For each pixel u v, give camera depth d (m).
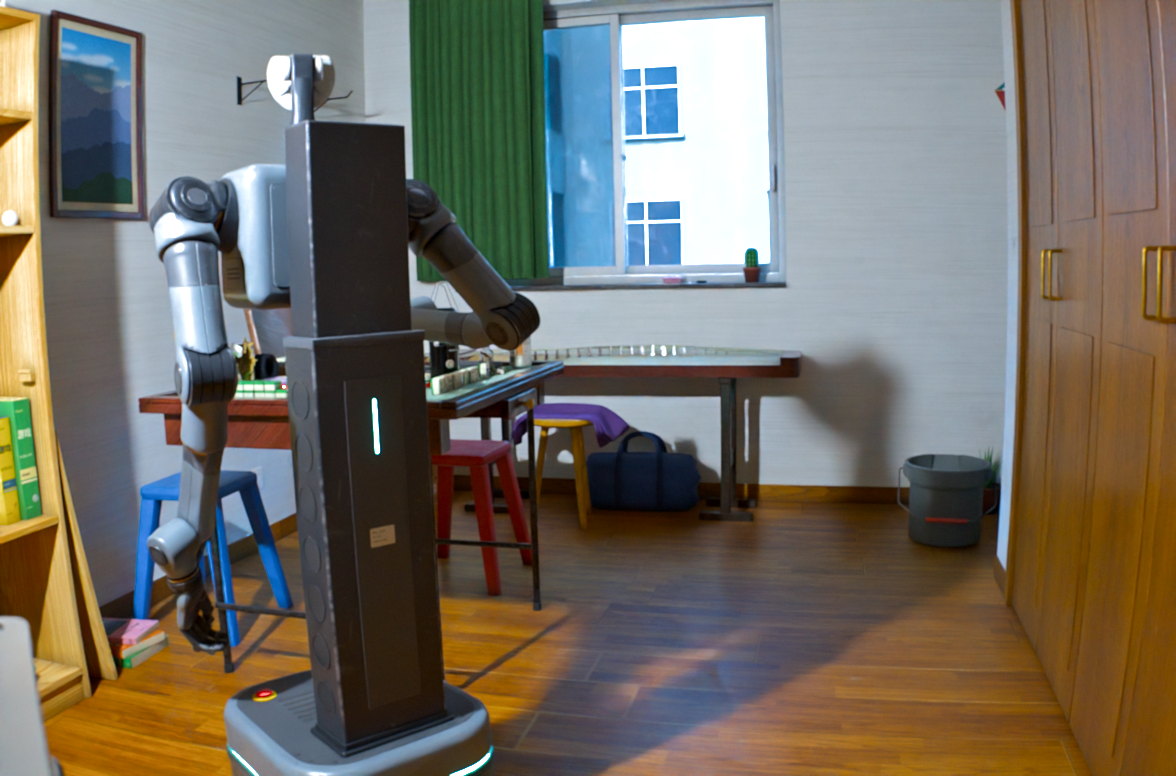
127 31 2.781
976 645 2.541
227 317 3.437
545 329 4.381
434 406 2.122
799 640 2.658
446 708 1.755
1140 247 1.614
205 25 3.207
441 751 1.632
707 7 4.124
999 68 3.736
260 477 3.646
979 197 3.835
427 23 4.202
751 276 4.121
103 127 2.729
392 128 1.552
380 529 1.586
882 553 3.420
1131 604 1.623
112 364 2.834
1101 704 1.760
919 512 3.494
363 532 1.565
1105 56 1.743
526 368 2.842
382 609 1.601
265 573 3.358
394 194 1.568
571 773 1.975
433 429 2.163
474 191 4.253
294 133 1.487
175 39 3.049
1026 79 2.533
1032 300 2.594
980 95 3.773
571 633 2.772
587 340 4.339
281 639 2.737
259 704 1.761
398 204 1.575
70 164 2.600
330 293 1.508
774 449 4.200
